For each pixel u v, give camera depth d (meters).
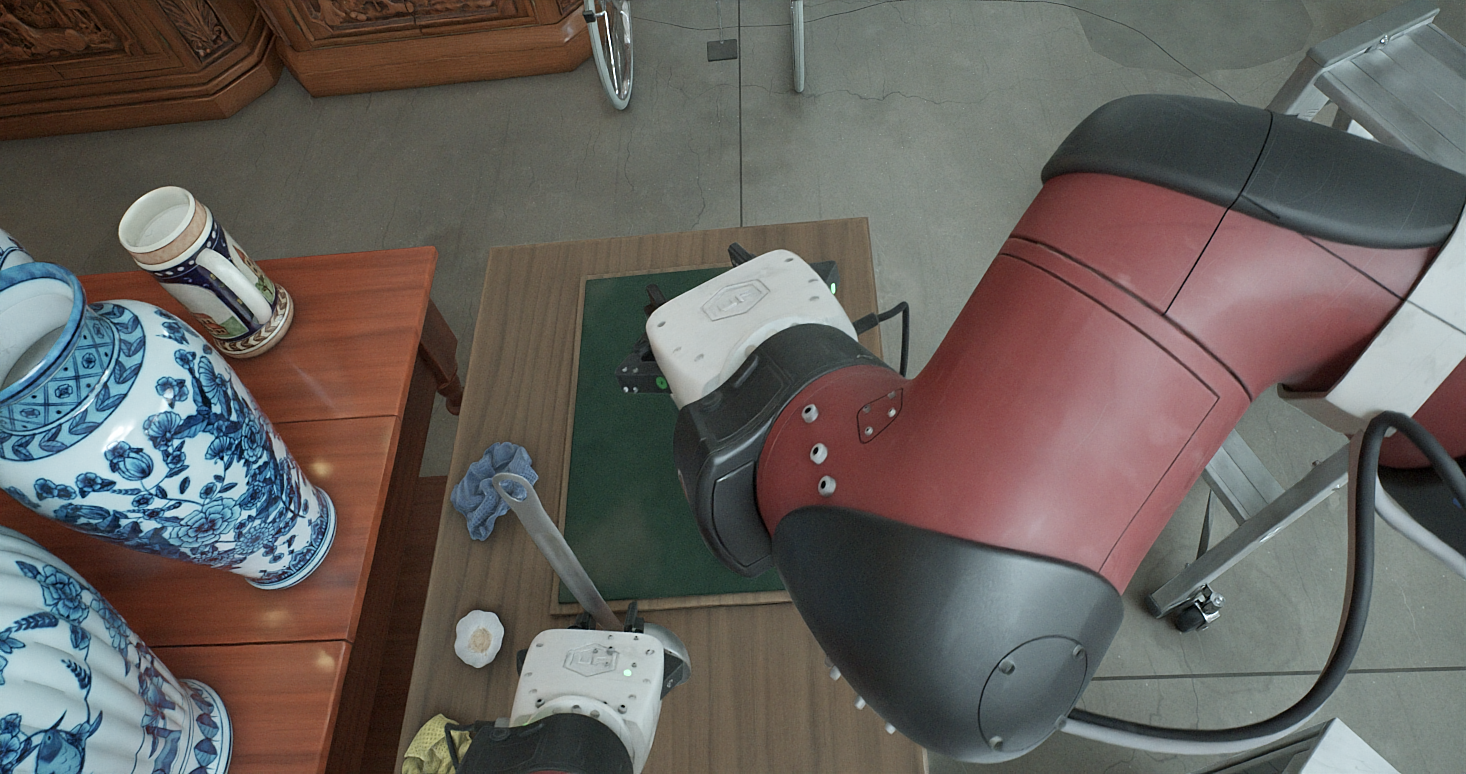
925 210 2.009
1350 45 1.060
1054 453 0.212
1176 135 0.209
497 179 2.227
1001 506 0.216
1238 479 1.297
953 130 2.128
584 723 0.460
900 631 0.222
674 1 2.519
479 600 0.860
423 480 1.566
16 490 0.606
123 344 0.633
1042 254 0.223
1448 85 1.034
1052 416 0.212
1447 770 1.327
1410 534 0.202
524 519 0.543
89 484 0.609
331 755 0.874
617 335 0.992
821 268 0.474
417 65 2.387
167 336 0.654
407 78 2.424
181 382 0.646
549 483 0.918
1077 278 0.213
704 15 2.470
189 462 0.658
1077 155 0.226
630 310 1.009
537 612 0.847
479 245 2.117
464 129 2.341
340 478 0.928
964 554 0.215
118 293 1.108
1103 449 0.209
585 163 2.220
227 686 0.825
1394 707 1.378
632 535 0.865
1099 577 0.216
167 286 0.918
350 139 2.375
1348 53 1.057
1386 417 0.197
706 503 0.316
